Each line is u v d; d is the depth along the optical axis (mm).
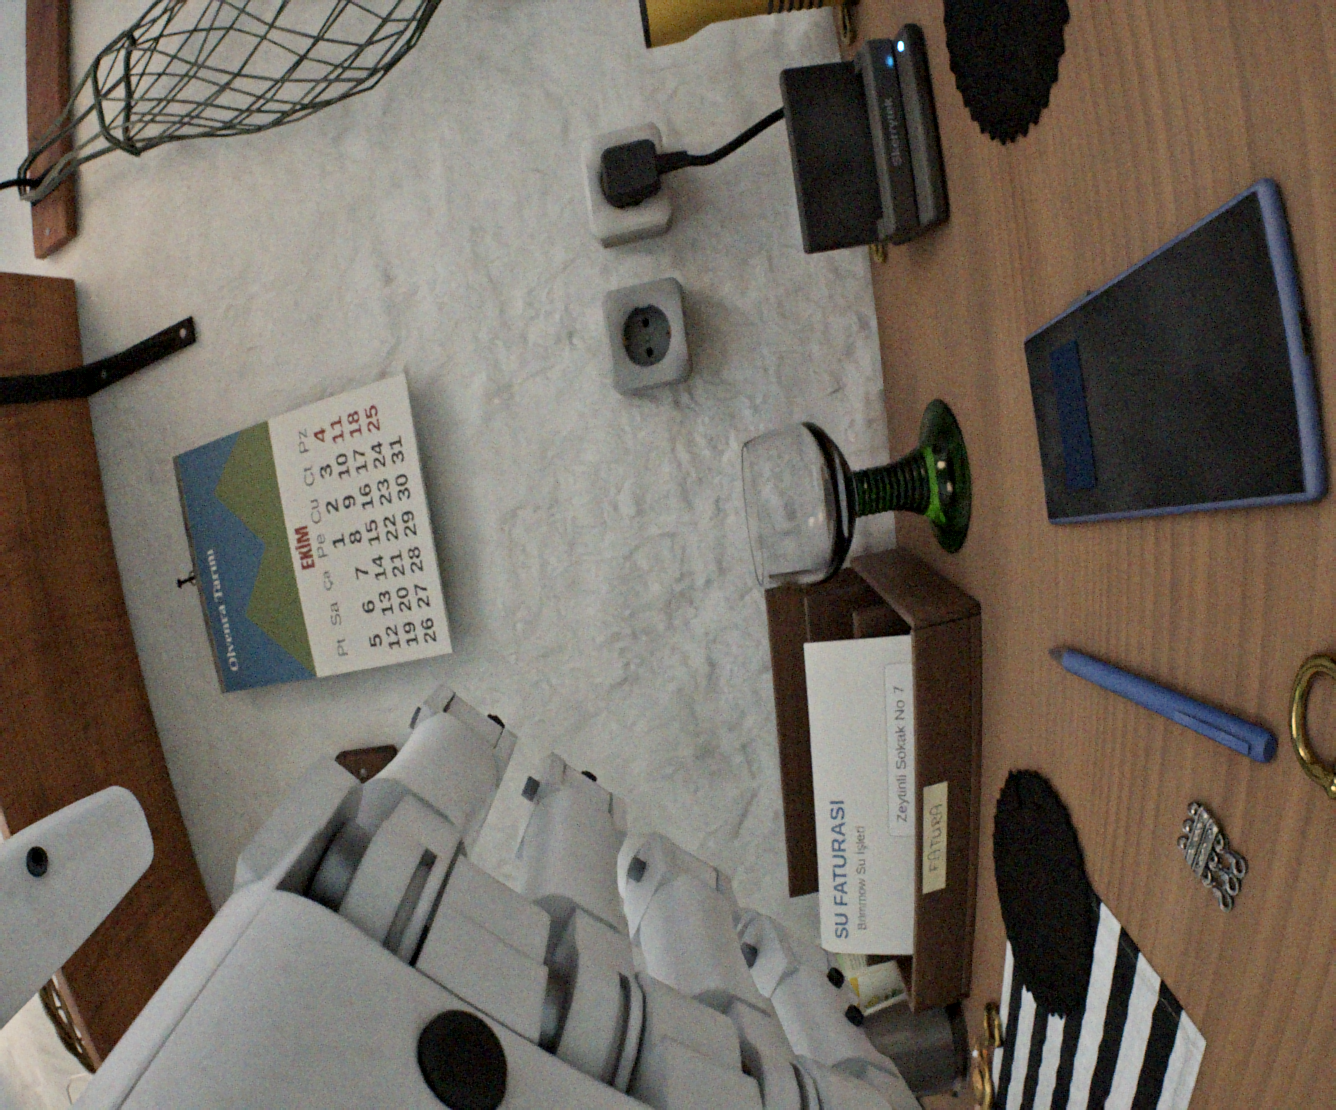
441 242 520
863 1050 68
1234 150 130
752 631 564
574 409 539
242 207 521
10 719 425
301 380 547
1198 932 178
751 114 488
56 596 498
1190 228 151
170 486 573
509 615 574
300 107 483
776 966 85
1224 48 123
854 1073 65
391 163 510
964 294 338
